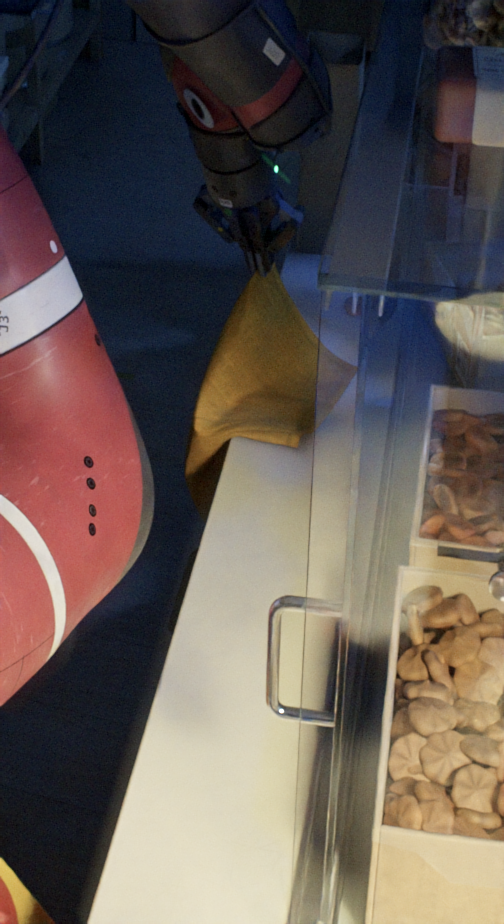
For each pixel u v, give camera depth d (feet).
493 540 4.065
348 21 16.820
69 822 7.304
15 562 2.985
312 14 16.913
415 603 3.743
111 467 3.297
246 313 5.087
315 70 3.850
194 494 5.326
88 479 3.229
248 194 4.637
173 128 15.198
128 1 3.376
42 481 3.138
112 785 7.523
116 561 3.308
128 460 3.351
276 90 3.757
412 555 3.978
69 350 3.304
